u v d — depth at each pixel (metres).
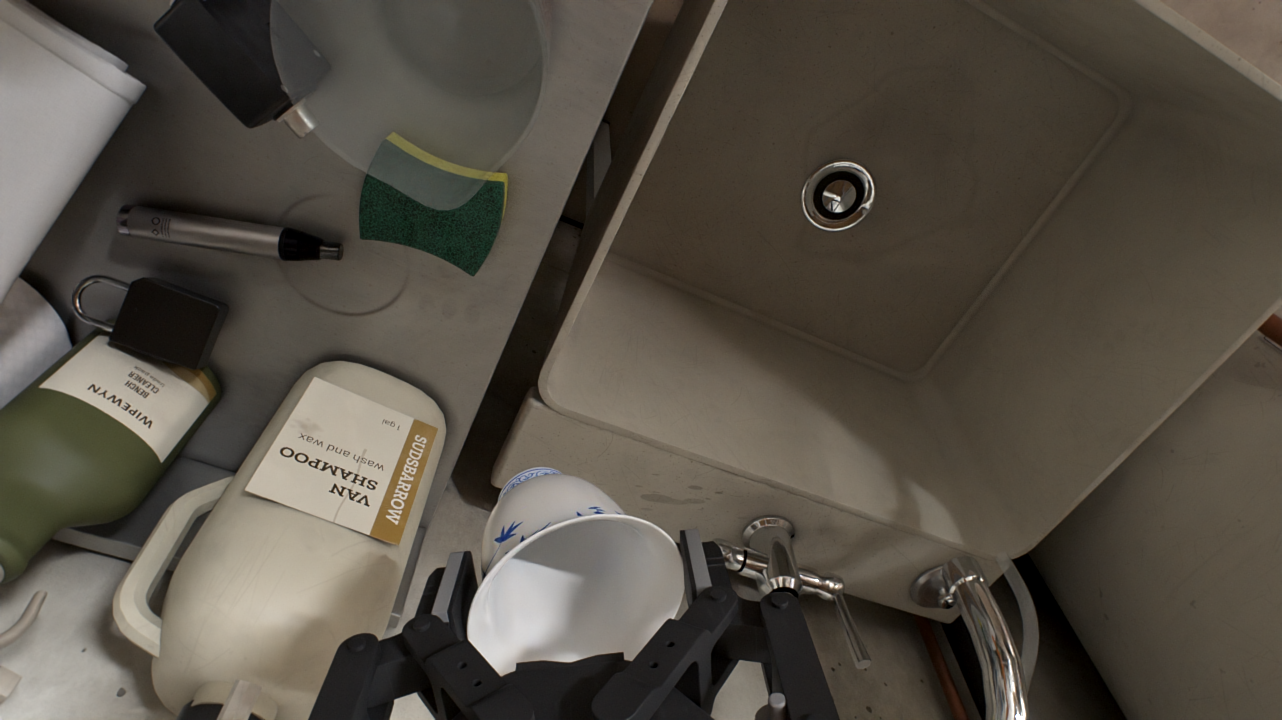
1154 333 0.721
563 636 0.285
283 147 0.479
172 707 0.413
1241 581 0.644
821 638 0.834
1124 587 0.761
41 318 0.517
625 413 0.688
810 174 0.863
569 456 0.685
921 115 0.830
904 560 0.783
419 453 0.525
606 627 0.287
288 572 0.408
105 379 0.490
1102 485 0.813
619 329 0.796
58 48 0.395
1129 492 0.778
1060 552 0.880
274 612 0.395
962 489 0.864
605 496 0.280
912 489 0.815
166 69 0.449
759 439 0.755
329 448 0.483
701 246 0.909
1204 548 0.684
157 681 0.408
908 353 1.008
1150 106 0.796
